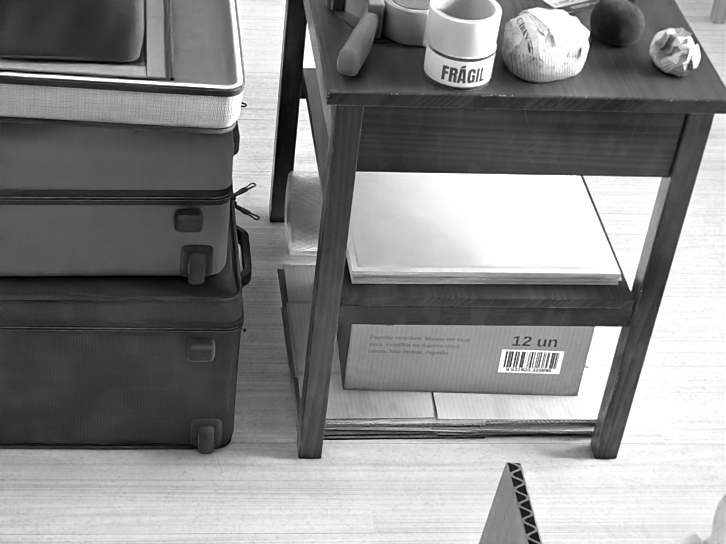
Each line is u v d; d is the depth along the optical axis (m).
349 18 2.129
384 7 2.061
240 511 2.300
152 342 2.250
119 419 2.340
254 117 3.181
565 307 2.250
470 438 2.460
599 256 2.291
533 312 2.254
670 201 2.136
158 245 2.183
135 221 2.153
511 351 2.432
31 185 2.098
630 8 2.099
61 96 1.841
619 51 2.111
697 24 3.644
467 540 2.285
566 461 2.433
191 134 2.088
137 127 1.879
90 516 2.272
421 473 2.390
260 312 2.677
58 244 2.164
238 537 2.259
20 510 2.272
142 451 2.386
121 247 2.178
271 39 3.446
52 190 2.105
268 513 2.301
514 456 2.434
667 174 2.117
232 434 2.396
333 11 2.147
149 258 2.195
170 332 2.238
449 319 2.251
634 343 2.295
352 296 2.212
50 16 1.893
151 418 2.343
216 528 2.270
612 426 2.398
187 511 2.293
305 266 2.729
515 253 2.283
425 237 2.300
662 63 2.058
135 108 1.859
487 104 2.003
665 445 2.479
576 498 2.370
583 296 2.249
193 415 2.345
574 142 2.074
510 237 2.315
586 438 2.479
